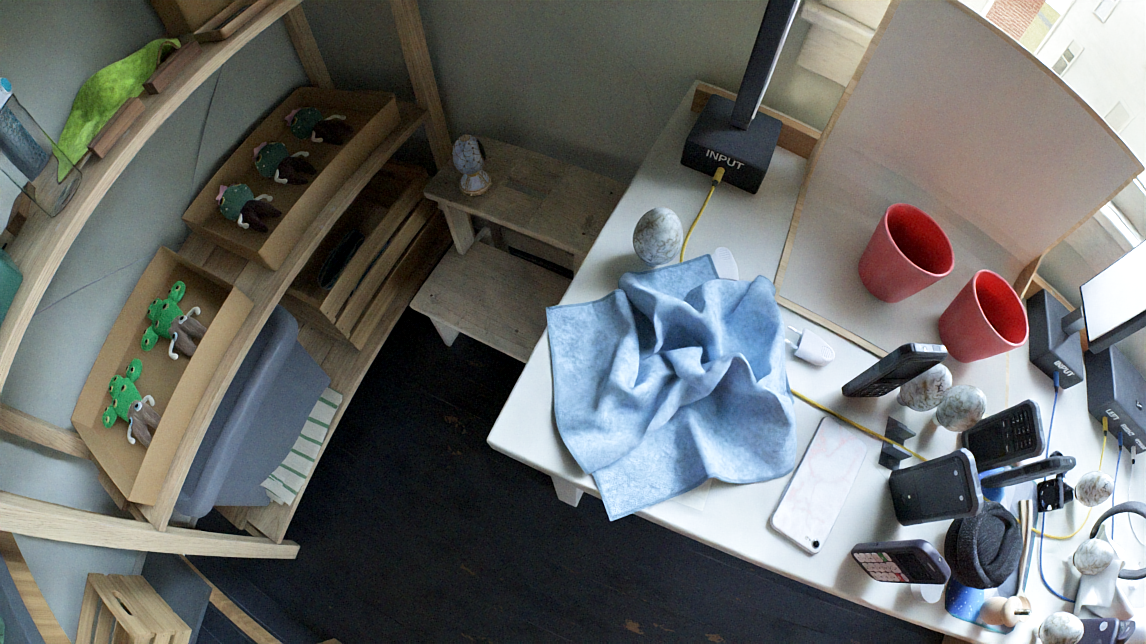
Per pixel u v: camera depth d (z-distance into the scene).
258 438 0.857
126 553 0.803
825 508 0.435
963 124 0.391
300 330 1.139
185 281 0.705
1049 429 0.479
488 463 1.178
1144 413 0.436
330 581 1.058
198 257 0.726
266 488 0.951
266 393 0.796
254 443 0.847
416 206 1.180
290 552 1.035
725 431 0.458
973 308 0.425
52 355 0.488
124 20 0.314
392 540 1.105
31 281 0.244
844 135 0.512
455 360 1.256
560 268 1.356
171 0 0.317
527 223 0.844
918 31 0.323
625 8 0.570
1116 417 0.458
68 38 0.223
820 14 0.419
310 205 0.722
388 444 1.177
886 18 0.332
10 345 0.226
